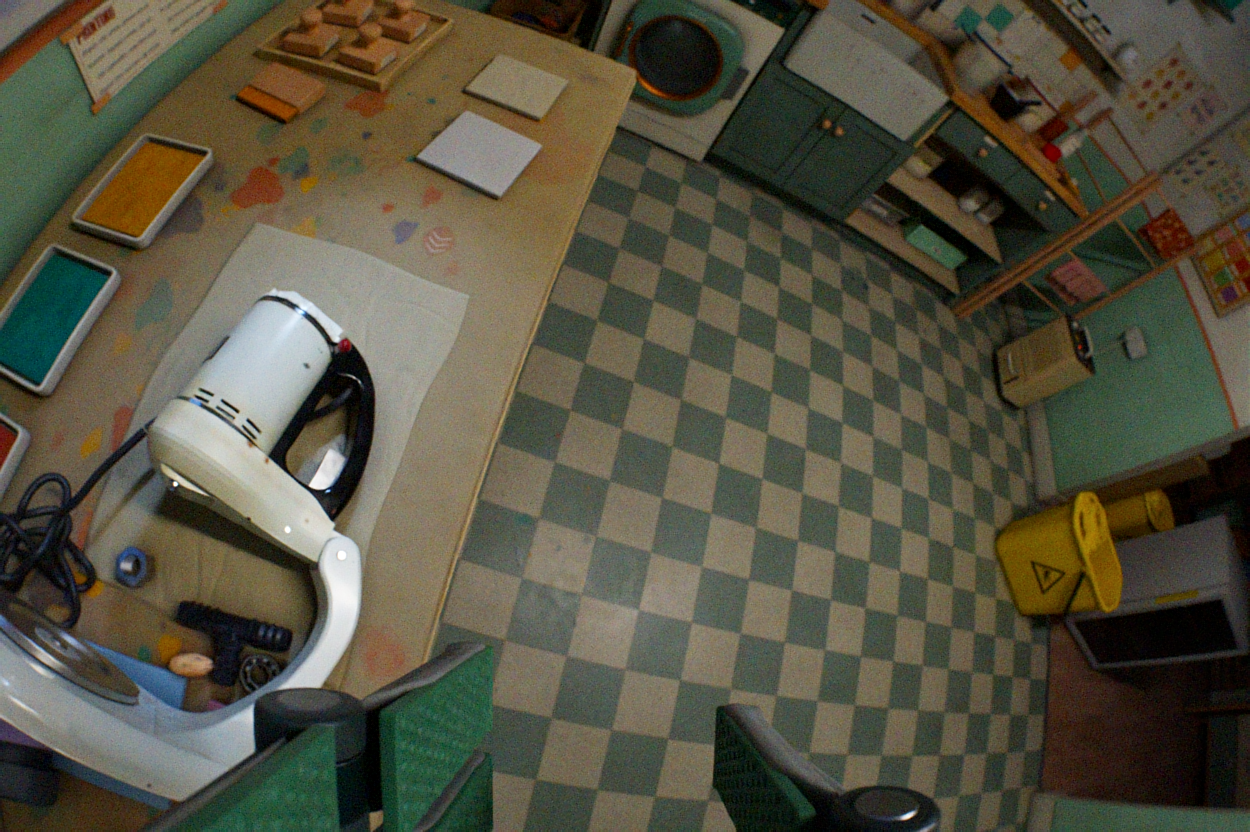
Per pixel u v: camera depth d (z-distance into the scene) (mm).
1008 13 1468
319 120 548
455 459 467
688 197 2002
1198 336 1478
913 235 2241
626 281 1734
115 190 412
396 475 443
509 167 600
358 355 428
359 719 74
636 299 1720
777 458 1682
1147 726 2019
